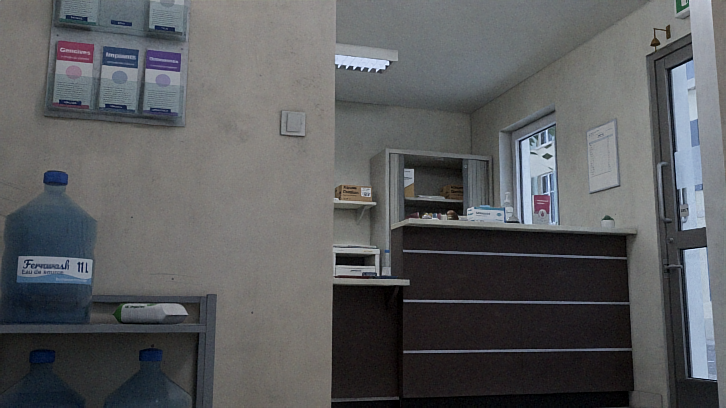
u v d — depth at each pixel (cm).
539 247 420.3
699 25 293.6
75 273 177.9
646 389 414.8
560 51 512.5
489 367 398.8
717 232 278.4
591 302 424.7
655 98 423.4
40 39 207.4
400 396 385.1
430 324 392.2
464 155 612.0
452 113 663.5
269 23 229.5
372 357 387.6
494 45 501.7
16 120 202.0
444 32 479.1
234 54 224.3
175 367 204.5
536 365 407.8
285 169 223.5
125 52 212.6
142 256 206.5
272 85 226.5
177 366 204.7
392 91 605.8
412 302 391.1
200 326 180.3
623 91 450.0
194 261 210.7
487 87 594.1
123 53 212.3
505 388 399.7
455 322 396.9
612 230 424.6
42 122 204.0
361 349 386.5
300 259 220.5
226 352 209.4
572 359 415.4
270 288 216.3
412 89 600.2
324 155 228.1
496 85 588.8
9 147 200.4
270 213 219.9
